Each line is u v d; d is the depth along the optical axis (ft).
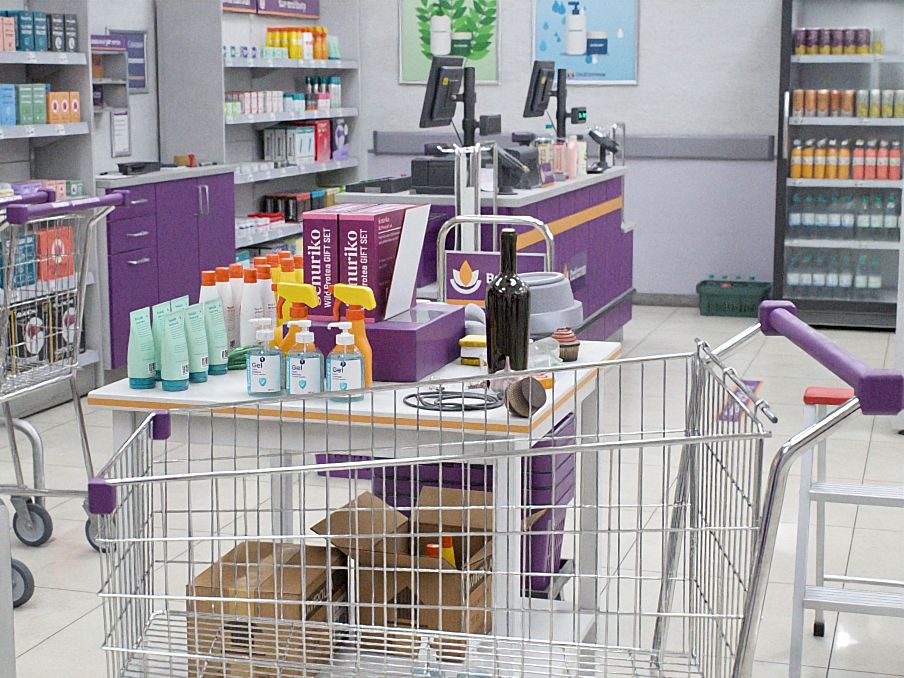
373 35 31.649
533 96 24.233
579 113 24.277
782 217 27.674
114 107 24.346
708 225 30.317
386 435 8.877
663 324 28.528
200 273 24.727
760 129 29.773
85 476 17.657
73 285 21.441
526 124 31.034
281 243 28.622
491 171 24.033
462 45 31.143
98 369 22.233
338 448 8.972
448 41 31.212
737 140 29.860
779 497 5.582
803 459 11.492
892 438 19.544
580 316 10.576
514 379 9.093
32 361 14.593
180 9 25.628
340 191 31.264
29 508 14.946
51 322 21.035
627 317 26.429
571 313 10.473
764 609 13.264
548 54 30.685
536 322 10.371
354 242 9.600
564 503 12.470
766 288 29.134
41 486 15.114
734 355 25.359
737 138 29.855
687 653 7.333
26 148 21.817
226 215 25.543
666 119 30.245
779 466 5.558
